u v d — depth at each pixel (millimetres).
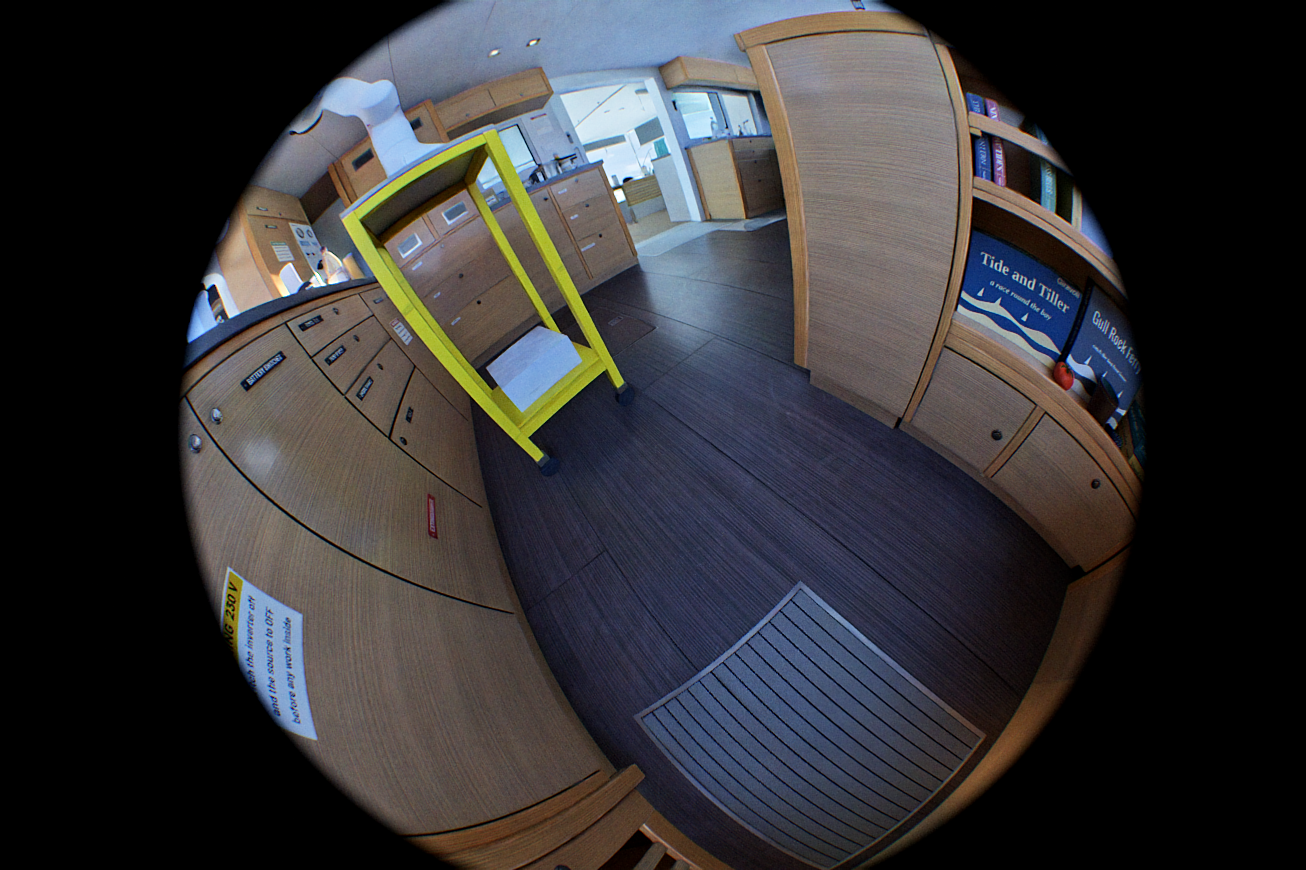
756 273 1396
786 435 720
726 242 1919
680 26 545
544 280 1745
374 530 309
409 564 345
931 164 159
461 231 1214
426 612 305
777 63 170
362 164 476
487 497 917
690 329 1184
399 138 214
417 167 257
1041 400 189
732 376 922
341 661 102
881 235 330
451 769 101
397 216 412
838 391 719
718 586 541
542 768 200
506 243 730
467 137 284
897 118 137
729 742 317
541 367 757
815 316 595
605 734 372
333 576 174
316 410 273
